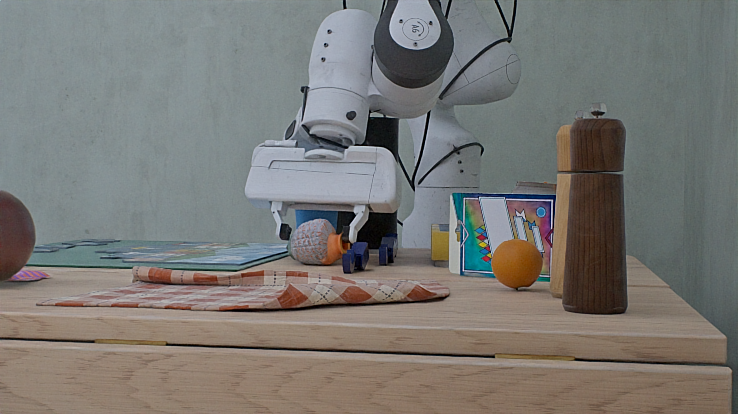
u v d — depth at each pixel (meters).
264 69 2.192
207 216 2.218
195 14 2.212
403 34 1.332
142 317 0.870
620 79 2.084
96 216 2.255
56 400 0.856
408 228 1.824
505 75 1.736
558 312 0.927
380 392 0.815
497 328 0.827
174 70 2.221
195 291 1.043
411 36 1.330
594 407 0.791
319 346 0.847
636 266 1.410
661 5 2.068
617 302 0.918
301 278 1.076
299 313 0.900
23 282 1.128
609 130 0.914
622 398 0.788
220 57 2.206
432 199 1.787
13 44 2.275
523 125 2.114
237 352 0.834
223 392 0.834
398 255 1.560
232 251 1.521
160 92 2.227
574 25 2.094
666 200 2.076
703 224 1.815
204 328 0.861
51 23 2.260
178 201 2.227
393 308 0.942
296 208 1.401
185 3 2.214
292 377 0.826
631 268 1.377
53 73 2.262
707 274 1.762
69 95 2.258
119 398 0.848
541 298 1.034
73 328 0.879
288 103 2.186
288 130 1.464
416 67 1.336
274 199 1.382
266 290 1.055
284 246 1.645
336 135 1.397
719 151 1.662
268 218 2.198
